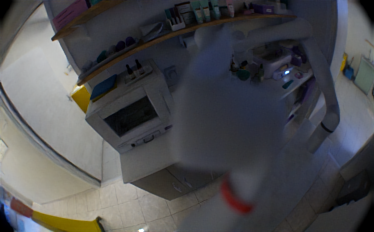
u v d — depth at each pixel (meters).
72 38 0.510
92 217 1.189
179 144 0.098
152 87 0.584
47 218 0.435
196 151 0.096
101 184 1.562
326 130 0.387
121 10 0.557
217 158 0.097
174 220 1.120
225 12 0.693
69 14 0.325
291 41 1.009
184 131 0.094
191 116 0.094
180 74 1.006
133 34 0.688
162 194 0.995
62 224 0.560
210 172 1.058
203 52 0.183
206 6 0.571
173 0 0.632
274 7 0.709
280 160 0.589
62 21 0.324
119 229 1.079
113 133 0.643
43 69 0.970
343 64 1.576
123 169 0.694
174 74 0.909
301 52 0.945
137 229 1.079
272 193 0.492
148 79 0.580
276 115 0.090
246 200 0.109
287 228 0.705
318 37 0.665
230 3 0.591
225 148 0.093
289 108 1.022
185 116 0.095
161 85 0.596
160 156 0.705
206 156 0.097
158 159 0.695
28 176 0.768
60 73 1.570
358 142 0.722
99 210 1.271
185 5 0.587
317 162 0.478
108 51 0.545
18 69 0.490
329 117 0.351
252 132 0.088
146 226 1.101
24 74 0.606
